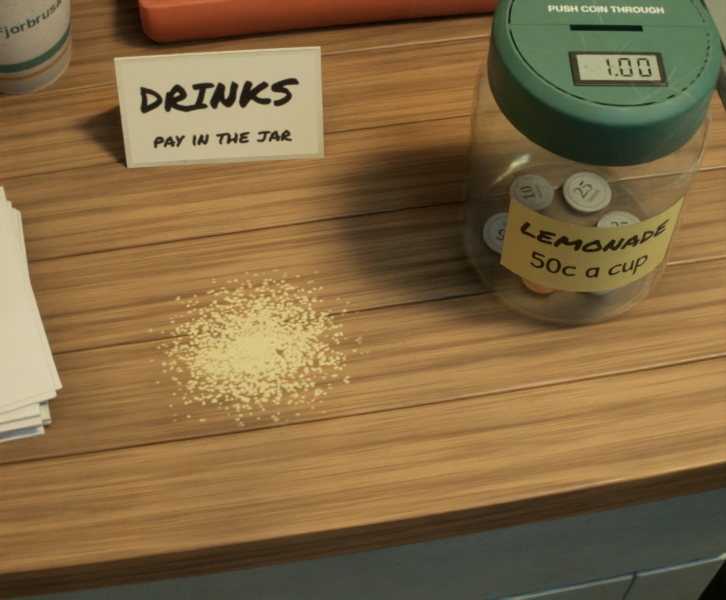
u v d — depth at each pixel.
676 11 0.531
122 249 0.645
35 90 0.697
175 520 0.570
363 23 0.725
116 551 0.562
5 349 0.594
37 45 0.665
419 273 0.639
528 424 0.597
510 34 0.521
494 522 0.596
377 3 0.705
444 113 0.692
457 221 0.656
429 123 0.688
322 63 0.709
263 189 0.664
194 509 0.573
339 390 0.605
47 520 0.568
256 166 0.672
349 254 0.644
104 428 0.593
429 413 0.600
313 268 0.640
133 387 0.604
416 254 0.645
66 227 0.651
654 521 0.668
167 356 0.613
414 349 0.617
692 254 0.647
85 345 0.616
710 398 0.605
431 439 0.593
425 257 0.644
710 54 0.518
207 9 0.691
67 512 0.571
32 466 0.582
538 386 0.609
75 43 0.716
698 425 0.598
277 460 0.586
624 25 0.526
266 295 0.632
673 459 0.589
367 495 0.578
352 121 0.688
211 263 0.641
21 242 0.639
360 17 0.713
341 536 0.578
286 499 0.577
